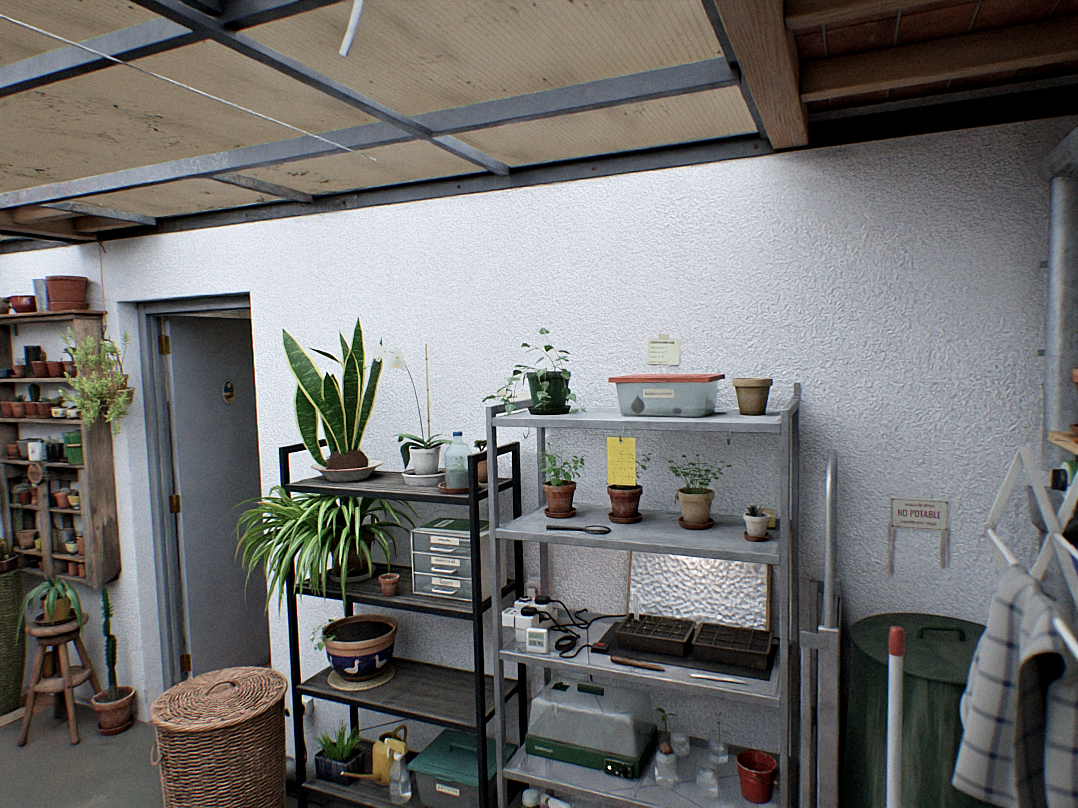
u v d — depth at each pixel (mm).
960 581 2011
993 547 1059
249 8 1216
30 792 2969
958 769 862
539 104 1731
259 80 1621
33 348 3553
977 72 1574
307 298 2890
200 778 2382
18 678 3580
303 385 2478
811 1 1270
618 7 1316
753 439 2212
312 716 3070
